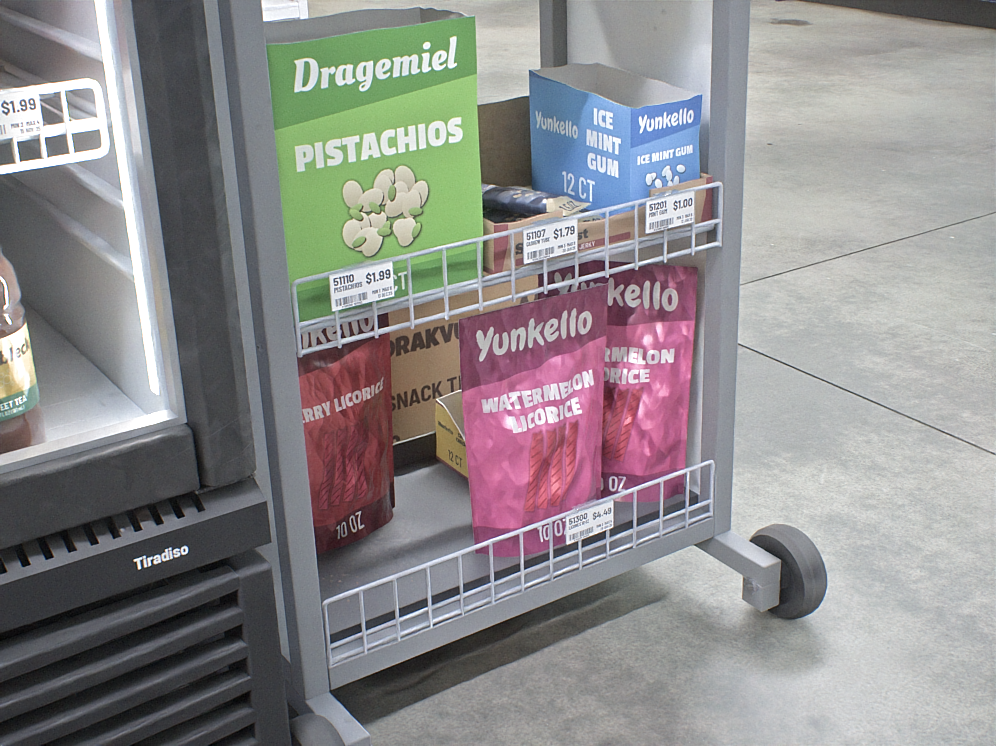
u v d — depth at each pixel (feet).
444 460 5.043
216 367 3.208
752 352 6.933
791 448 5.939
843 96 12.270
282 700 3.619
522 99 4.621
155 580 3.286
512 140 4.649
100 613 3.276
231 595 3.493
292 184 3.495
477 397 4.248
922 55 13.891
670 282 4.516
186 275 3.099
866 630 4.670
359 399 4.447
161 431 3.221
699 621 4.750
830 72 13.255
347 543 4.536
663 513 4.704
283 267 3.502
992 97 12.050
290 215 3.519
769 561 4.607
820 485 5.624
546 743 4.175
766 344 7.024
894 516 5.373
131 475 3.179
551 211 4.124
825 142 10.780
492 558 4.206
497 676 4.495
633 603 4.866
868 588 4.908
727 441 4.649
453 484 4.901
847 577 4.979
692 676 4.462
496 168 4.650
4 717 3.138
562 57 4.885
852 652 4.556
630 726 4.237
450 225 3.803
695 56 4.335
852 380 6.578
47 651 3.151
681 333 4.564
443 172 3.737
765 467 5.784
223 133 3.447
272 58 3.359
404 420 5.462
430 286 3.828
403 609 4.187
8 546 3.067
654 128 4.135
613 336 4.601
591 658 4.570
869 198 9.344
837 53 14.127
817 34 15.173
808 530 5.295
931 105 11.839
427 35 3.578
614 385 4.624
